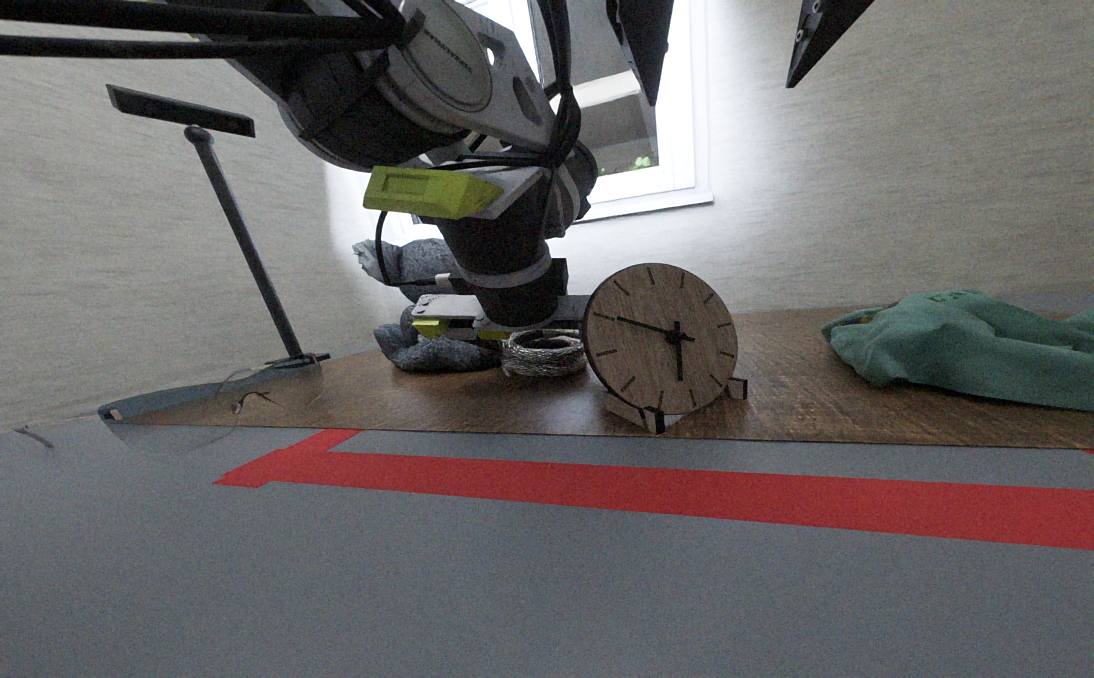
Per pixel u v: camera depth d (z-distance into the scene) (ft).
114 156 1.969
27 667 0.327
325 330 3.076
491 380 1.135
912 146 2.179
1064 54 1.887
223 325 2.397
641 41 0.599
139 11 0.243
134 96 1.329
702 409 0.744
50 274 1.751
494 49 0.498
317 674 0.295
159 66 2.160
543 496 0.505
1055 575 0.316
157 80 2.149
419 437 0.755
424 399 1.006
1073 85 1.918
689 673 0.268
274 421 0.946
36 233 1.718
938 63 2.023
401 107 0.427
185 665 0.314
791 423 0.643
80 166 1.855
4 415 1.615
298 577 0.402
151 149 2.110
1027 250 2.209
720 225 2.617
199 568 0.432
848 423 0.621
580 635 0.305
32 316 1.697
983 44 1.951
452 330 0.952
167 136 2.179
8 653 0.343
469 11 0.442
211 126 1.520
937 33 1.983
